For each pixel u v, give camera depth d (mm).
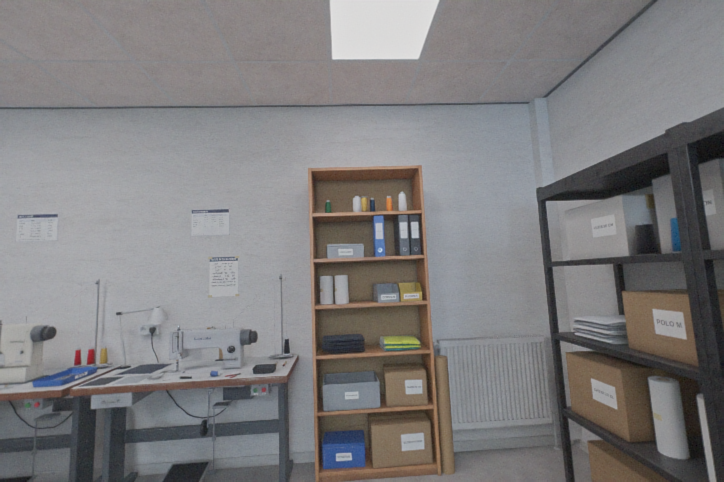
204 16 1829
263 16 1844
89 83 2392
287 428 2315
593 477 1837
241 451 2519
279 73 2356
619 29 2072
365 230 2730
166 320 2377
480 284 2749
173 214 2677
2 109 2694
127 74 2305
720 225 1370
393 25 1951
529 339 2622
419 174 2509
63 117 2713
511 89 2692
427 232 2771
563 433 1992
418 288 2549
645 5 1886
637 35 1988
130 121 2738
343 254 2459
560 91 2671
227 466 2492
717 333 1169
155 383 2004
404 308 2679
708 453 1289
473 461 2449
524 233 2814
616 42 2135
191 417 2525
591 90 2351
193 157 2734
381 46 2124
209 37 1986
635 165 1629
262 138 2782
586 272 2455
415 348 2413
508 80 2563
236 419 2540
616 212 1723
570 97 2560
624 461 1663
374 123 2847
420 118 2874
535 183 2866
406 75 2441
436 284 2729
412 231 2469
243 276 2655
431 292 2720
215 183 2721
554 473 2273
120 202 2666
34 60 2131
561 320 2651
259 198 2727
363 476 2283
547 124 2822
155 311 2357
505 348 2606
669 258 1317
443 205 2803
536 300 2759
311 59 2220
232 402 2552
